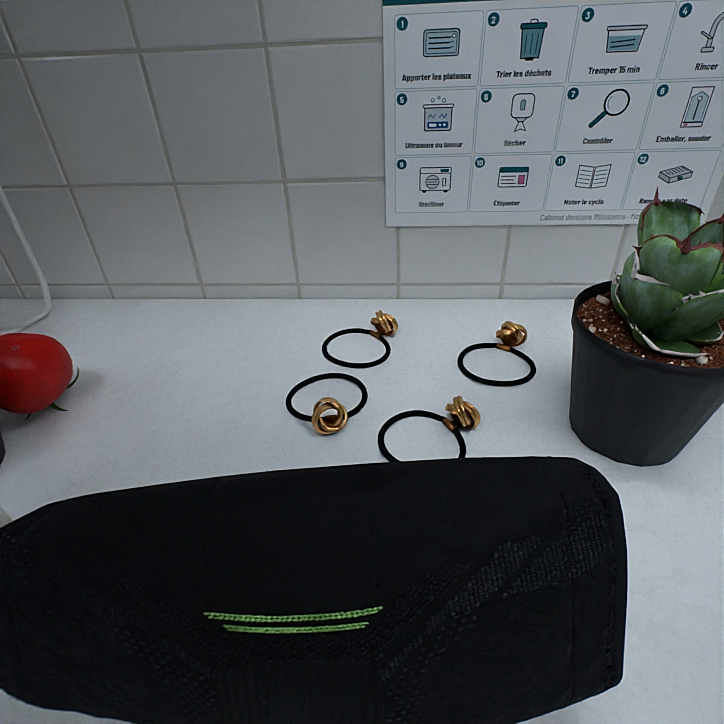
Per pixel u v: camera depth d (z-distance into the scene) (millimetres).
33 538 187
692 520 283
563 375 398
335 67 396
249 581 166
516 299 505
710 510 288
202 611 167
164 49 399
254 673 168
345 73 398
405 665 169
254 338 463
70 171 464
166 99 419
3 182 475
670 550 268
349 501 171
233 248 498
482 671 175
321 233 482
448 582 170
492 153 424
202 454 342
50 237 507
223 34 388
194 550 173
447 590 170
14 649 187
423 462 189
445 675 172
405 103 406
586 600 181
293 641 166
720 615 239
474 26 371
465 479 181
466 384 394
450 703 174
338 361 420
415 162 433
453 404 345
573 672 181
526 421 356
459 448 336
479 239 473
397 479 178
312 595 165
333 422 359
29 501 314
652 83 384
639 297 264
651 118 399
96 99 424
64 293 547
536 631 177
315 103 413
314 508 170
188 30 388
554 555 179
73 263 523
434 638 170
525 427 351
